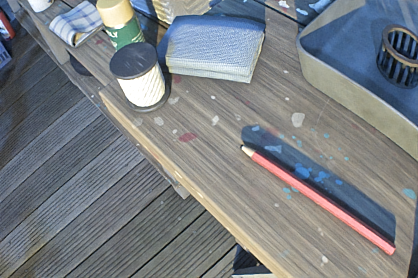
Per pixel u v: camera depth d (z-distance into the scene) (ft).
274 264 0.782
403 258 0.695
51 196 4.129
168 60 1.077
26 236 3.907
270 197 0.862
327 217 0.804
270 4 1.233
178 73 1.116
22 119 4.938
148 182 3.965
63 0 3.286
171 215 3.710
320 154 0.892
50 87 5.143
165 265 3.442
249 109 1.009
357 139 0.889
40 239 3.853
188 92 1.085
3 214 4.136
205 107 1.043
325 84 0.925
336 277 0.724
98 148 4.352
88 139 4.459
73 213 3.949
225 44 1.054
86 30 2.798
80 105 4.798
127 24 2.051
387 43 0.874
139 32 2.170
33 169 4.401
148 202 3.843
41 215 4.018
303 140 0.923
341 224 0.786
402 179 0.800
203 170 0.939
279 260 0.778
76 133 4.554
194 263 3.397
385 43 0.875
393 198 0.782
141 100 1.037
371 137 0.883
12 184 4.350
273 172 0.882
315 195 0.816
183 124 1.028
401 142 0.811
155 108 1.066
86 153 4.351
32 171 4.388
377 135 0.881
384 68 0.935
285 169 0.871
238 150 0.948
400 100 0.904
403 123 0.747
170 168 1.018
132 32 2.114
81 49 2.756
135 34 2.142
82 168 4.278
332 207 0.791
